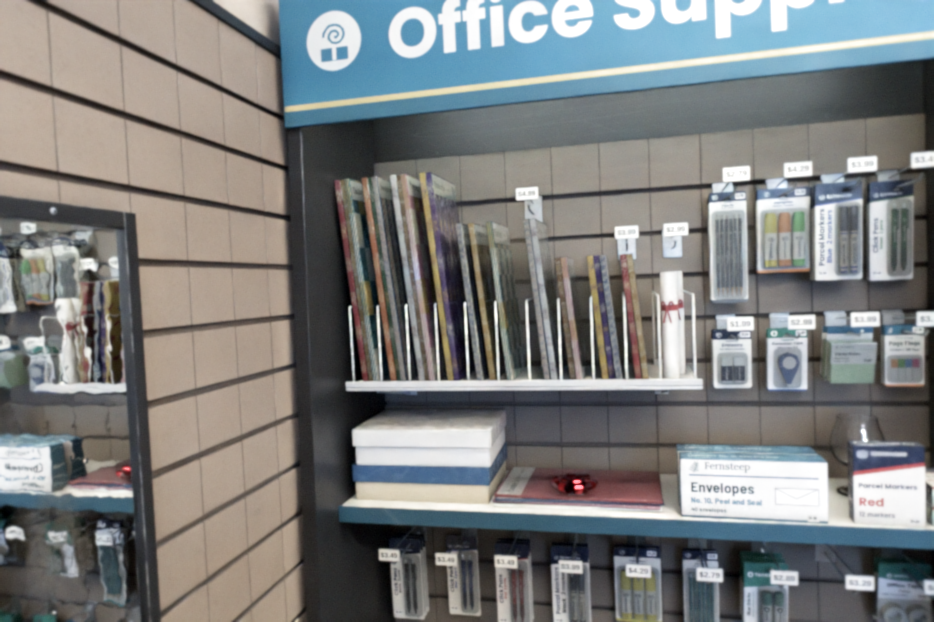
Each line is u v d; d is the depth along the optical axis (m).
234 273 1.100
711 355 1.432
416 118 1.602
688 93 1.454
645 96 1.475
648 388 1.245
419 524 1.320
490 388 1.316
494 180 1.556
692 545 1.488
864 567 1.411
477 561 1.577
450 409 1.570
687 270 1.465
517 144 1.548
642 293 1.490
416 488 1.374
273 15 1.296
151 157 0.913
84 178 0.813
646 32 1.087
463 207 1.577
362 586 1.472
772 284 1.426
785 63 1.041
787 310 1.421
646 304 1.489
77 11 0.795
